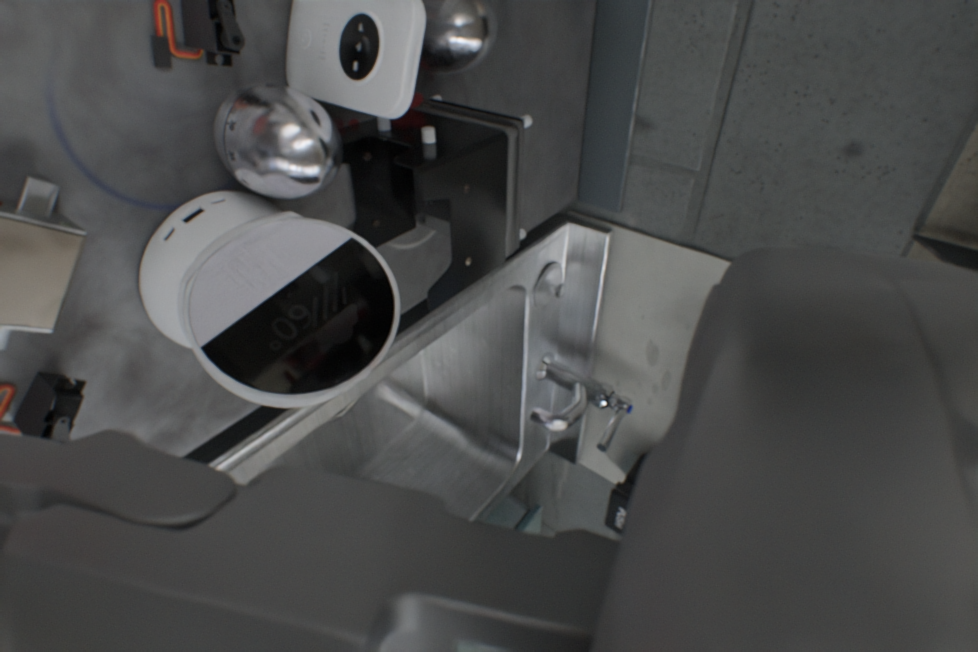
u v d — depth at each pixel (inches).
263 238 11.90
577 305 30.47
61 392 10.60
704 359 2.07
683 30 21.14
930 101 17.56
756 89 20.50
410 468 35.53
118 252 11.37
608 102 23.53
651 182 25.03
